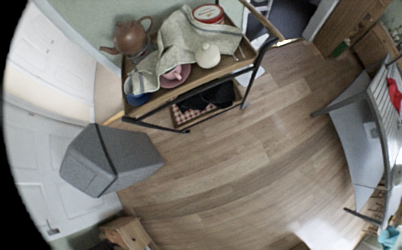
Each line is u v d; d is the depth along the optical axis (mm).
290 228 815
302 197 909
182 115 916
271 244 767
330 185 912
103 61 472
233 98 942
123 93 418
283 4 1594
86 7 185
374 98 395
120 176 468
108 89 1243
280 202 913
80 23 216
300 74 1231
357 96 529
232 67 434
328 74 1237
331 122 1089
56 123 437
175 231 831
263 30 1395
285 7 1568
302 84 1201
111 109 1170
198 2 499
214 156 1046
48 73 385
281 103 1153
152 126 554
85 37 290
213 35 492
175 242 783
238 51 475
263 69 1237
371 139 789
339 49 1073
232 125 1111
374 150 750
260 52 383
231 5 590
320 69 1252
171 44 393
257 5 1556
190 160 1038
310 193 913
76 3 129
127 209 865
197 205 926
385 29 518
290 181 964
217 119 1126
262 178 986
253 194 949
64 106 643
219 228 856
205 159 1040
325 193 893
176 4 457
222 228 856
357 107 889
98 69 1352
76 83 892
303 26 1446
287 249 719
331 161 984
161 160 988
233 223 871
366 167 715
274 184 966
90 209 443
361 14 507
